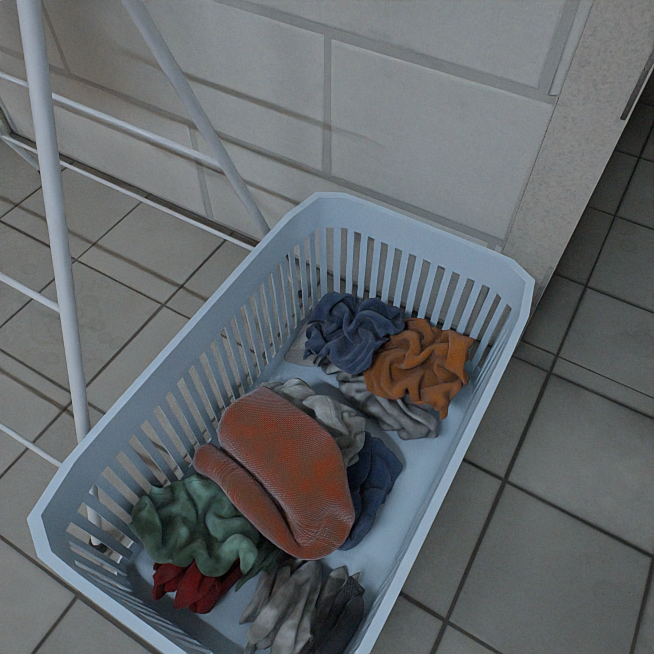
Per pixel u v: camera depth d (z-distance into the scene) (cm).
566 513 75.8
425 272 86.8
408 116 68.2
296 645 60.9
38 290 97.2
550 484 77.9
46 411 84.0
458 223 76.4
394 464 76.0
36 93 38.1
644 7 48.2
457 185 71.8
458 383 73.3
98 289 97.4
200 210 106.6
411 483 77.6
